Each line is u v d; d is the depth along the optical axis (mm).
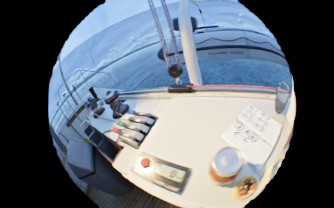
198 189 193
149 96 713
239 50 911
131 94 840
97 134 723
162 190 215
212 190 178
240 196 119
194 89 550
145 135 418
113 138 510
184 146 313
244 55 940
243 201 101
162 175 248
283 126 190
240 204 98
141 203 718
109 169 763
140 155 326
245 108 340
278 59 608
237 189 142
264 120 248
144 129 430
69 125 1110
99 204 539
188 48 601
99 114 801
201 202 160
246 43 799
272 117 250
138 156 330
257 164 165
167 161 284
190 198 178
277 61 658
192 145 307
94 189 830
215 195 163
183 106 474
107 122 668
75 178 614
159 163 285
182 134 353
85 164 506
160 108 597
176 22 1444
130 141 383
